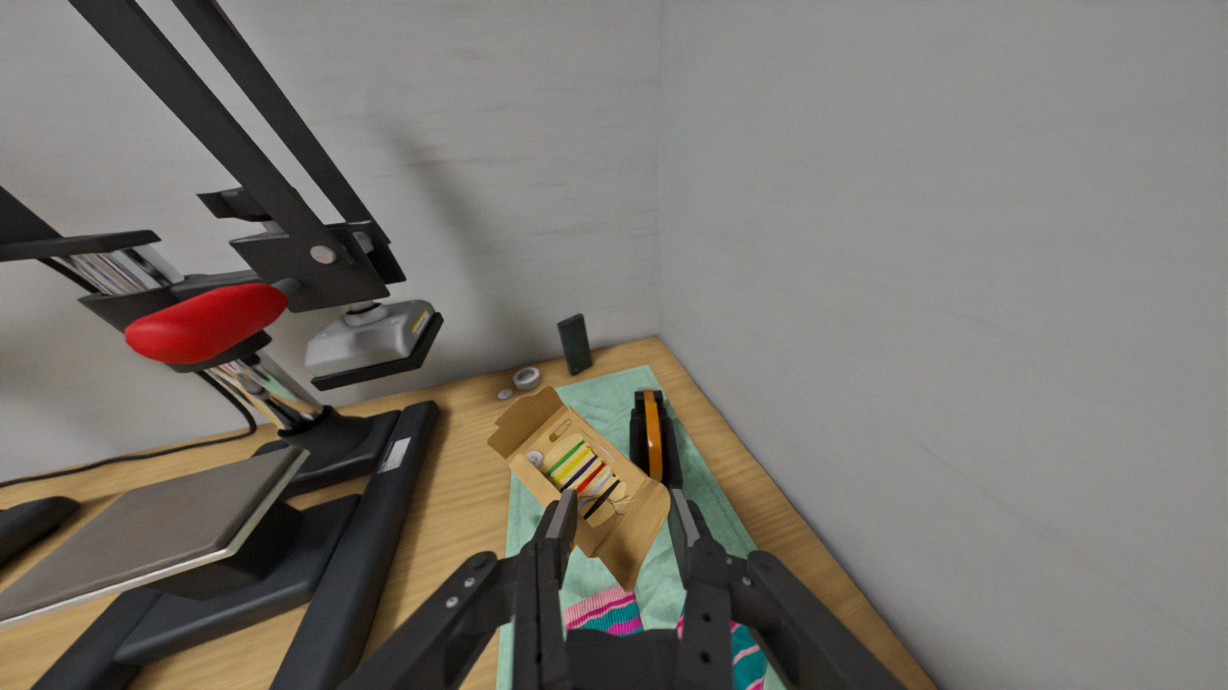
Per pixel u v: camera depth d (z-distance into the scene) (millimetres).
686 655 59
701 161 316
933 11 124
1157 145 86
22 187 263
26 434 369
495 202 380
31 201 269
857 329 188
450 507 304
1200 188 81
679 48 309
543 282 461
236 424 441
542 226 414
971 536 152
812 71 179
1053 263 108
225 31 195
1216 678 94
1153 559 101
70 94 245
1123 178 92
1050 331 113
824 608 74
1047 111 103
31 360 331
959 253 133
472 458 357
